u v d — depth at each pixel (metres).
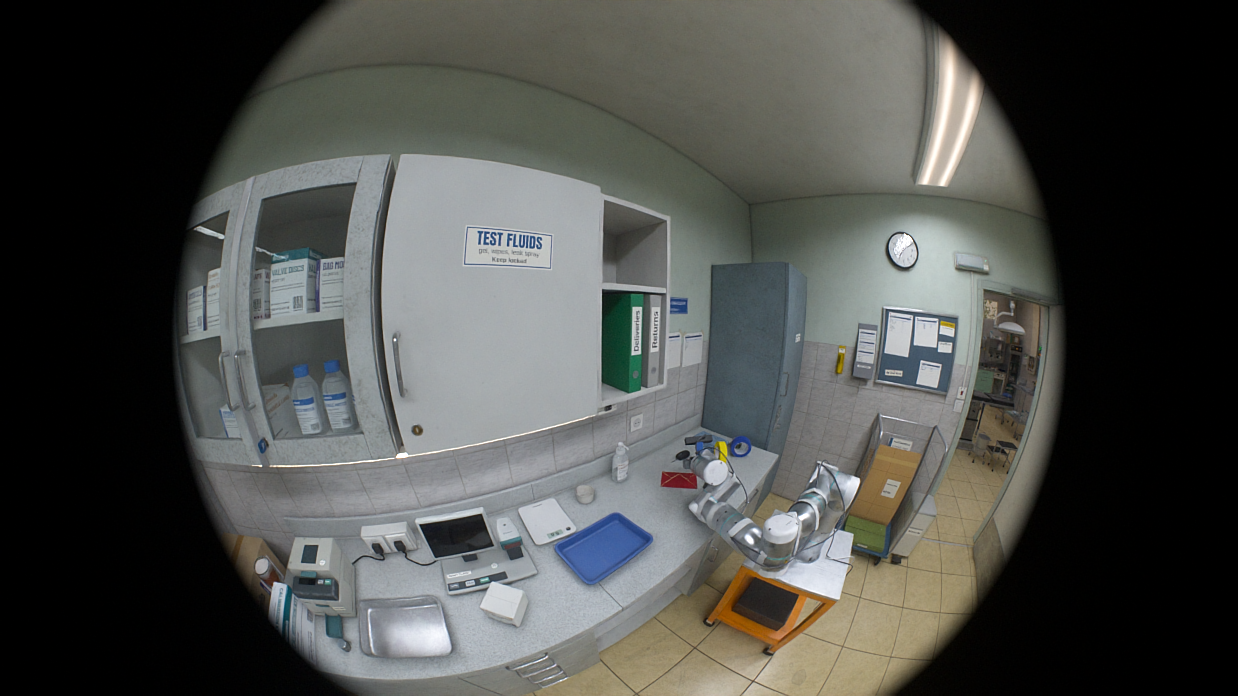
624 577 0.576
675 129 1.051
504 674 0.248
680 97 0.789
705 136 1.077
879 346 1.214
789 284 1.195
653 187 1.177
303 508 0.267
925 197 0.688
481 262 0.448
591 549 0.691
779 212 1.739
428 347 0.400
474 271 0.442
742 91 0.665
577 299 0.601
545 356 0.566
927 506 0.572
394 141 0.440
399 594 0.297
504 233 0.468
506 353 0.506
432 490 0.665
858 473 1.236
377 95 0.314
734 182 1.579
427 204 0.354
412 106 0.429
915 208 0.793
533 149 0.768
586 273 0.608
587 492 0.999
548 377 0.576
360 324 0.304
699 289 1.511
